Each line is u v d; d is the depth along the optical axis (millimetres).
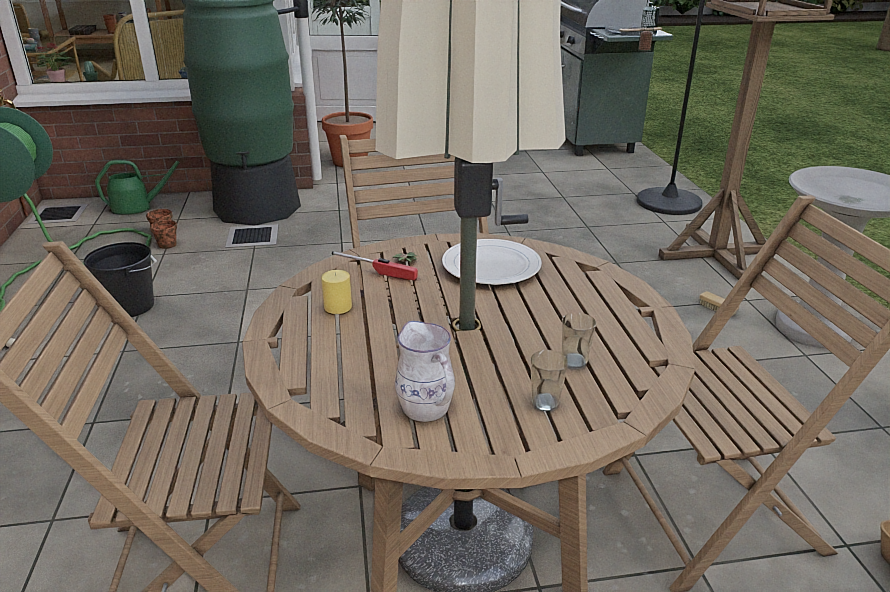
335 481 2247
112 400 2602
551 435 1349
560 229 3936
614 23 4596
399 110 1296
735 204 3457
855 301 1711
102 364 1633
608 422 1383
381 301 1789
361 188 4472
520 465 1277
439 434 1351
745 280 2009
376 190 2427
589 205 4240
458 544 1950
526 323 1700
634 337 1648
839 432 2458
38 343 1469
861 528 2087
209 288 3339
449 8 1251
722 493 2207
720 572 1950
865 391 2662
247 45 3528
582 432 1357
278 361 2821
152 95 4100
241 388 2667
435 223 4002
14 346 1403
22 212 4007
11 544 2027
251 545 2026
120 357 2842
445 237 2121
